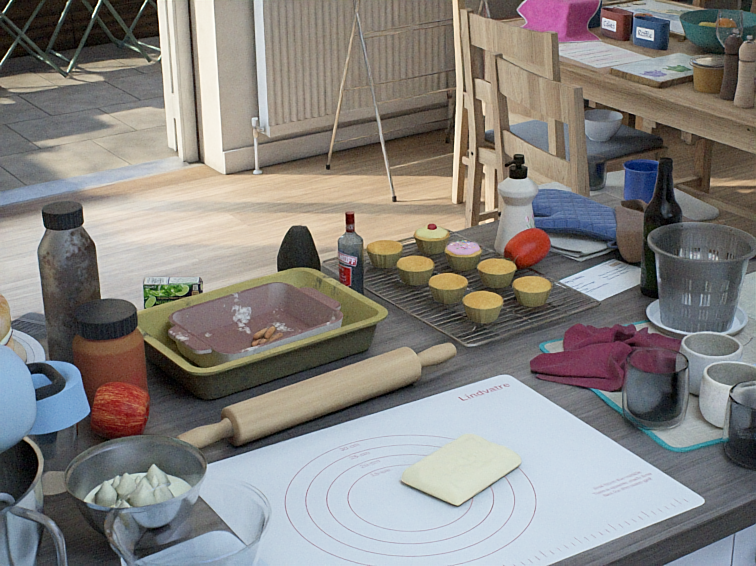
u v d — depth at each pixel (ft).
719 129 12.555
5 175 18.604
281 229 16.587
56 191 17.940
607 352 6.427
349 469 5.668
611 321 6.951
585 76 13.909
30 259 15.834
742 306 7.041
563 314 7.037
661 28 14.106
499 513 5.350
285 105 18.314
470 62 14.322
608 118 14.561
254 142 18.365
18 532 4.275
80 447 5.875
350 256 6.998
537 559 5.065
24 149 19.649
